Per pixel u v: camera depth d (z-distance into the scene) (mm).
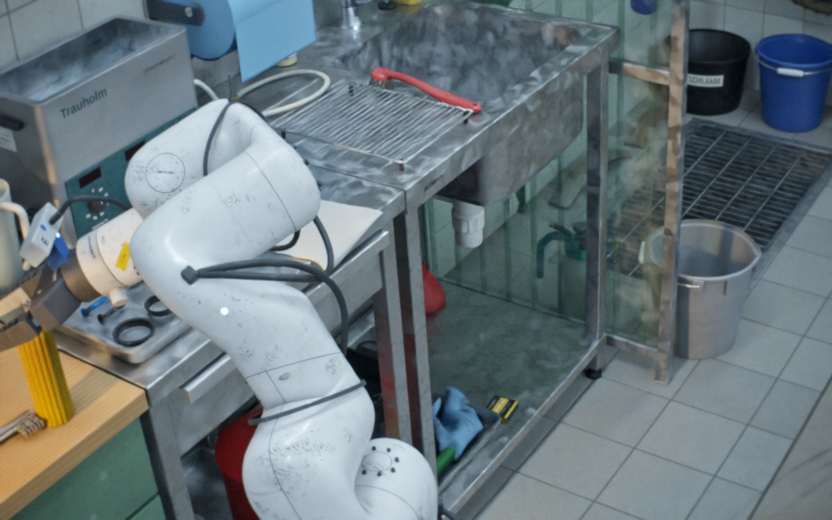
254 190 1039
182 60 1959
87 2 2097
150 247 1019
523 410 2711
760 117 4152
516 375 2821
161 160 1122
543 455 2757
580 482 2670
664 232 2734
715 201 3702
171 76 1947
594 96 2591
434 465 2356
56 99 1755
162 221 1033
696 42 4321
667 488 2631
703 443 2747
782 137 4014
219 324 1008
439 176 2063
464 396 2695
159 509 1686
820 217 3559
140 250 1024
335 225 1892
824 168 3821
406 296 2132
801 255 3389
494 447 2611
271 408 1054
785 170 3841
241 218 1036
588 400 2913
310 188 1056
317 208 1075
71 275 1333
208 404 1733
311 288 1830
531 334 2954
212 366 1677
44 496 1485
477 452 2601
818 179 3760
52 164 1786
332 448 1003
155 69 1912
